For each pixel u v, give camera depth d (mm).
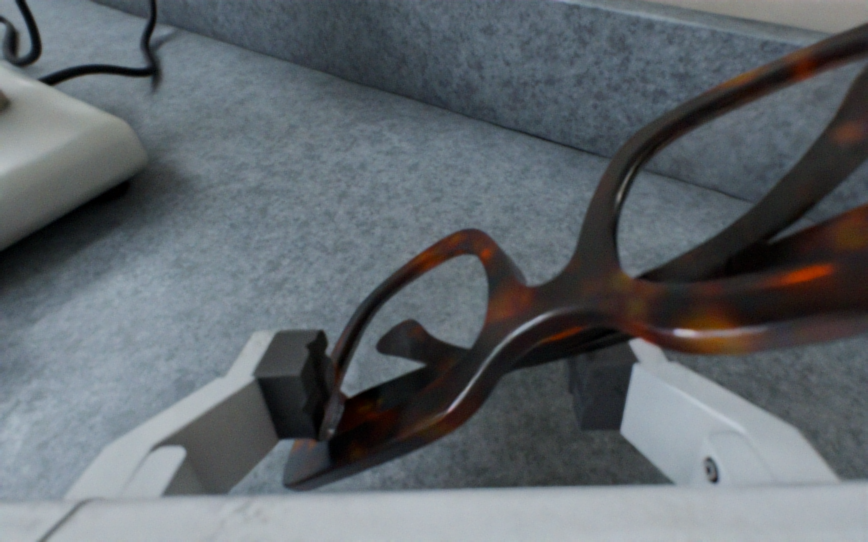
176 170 266
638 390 82
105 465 66
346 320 193
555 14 232
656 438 81
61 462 154
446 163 269
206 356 181
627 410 86
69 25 422
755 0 202
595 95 249
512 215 237
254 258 218
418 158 273
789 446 62
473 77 282
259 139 288
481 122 300
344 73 339
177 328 191
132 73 324
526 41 250
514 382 173
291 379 85
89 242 226
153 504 53
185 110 314
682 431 75
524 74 263
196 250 222
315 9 314
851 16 189
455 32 269
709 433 65
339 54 329
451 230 230
